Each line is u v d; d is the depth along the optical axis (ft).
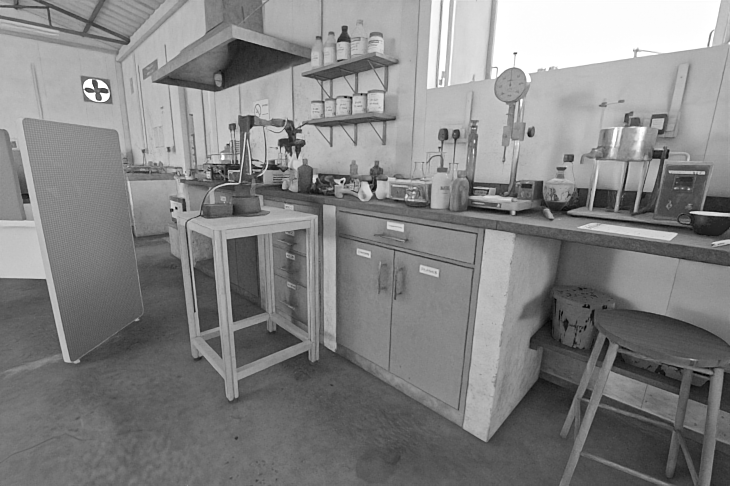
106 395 4.872
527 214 4.060
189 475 3.659
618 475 3.752
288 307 7.059
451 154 6.064
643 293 4.411
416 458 3.956
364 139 7.485
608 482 3.666
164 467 3.745
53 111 19.130
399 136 6.774
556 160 4.898
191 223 4.797
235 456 3.922
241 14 9.051
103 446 3.991
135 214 14.832
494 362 3.952
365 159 7.556
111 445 4.010
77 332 5.594
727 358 2.680
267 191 6.775
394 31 6.501
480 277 3.917
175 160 16.418
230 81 11.332
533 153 5.103
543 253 4.413
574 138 4.696
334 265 5.783
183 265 5.379
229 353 4.627
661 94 3.987
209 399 4.864
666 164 3.344
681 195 3.295
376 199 5.411
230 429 4.323
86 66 19.789
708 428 2.717
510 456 4.001
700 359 2.652
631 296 4.508
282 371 5.574
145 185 14.905
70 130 5.370
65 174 5.301
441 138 5.885
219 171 9.060
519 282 3.930
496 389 4.052
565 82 4.665
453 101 5.879
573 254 4.930
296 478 3.666
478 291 3.967
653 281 4.317
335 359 5.956
